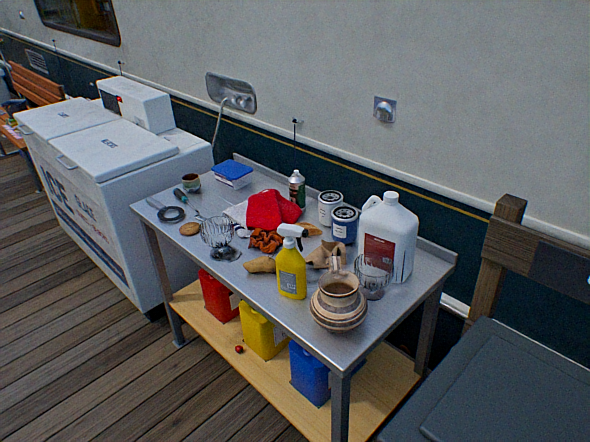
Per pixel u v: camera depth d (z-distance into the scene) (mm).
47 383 2124
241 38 2356
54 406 2025
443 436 943
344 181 2230
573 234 1487
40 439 1885
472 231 1791
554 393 1018
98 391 2073
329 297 1115
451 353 1152
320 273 1402
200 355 2224
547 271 1083
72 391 2079
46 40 4806
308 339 1175
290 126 2362
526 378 1054
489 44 1440
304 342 1173
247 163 2065
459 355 1145
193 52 2758
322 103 2113
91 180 1941
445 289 2033
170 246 2279
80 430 1911
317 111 2162
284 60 2182
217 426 1896
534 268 1105
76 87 4730
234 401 1994
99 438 1876
